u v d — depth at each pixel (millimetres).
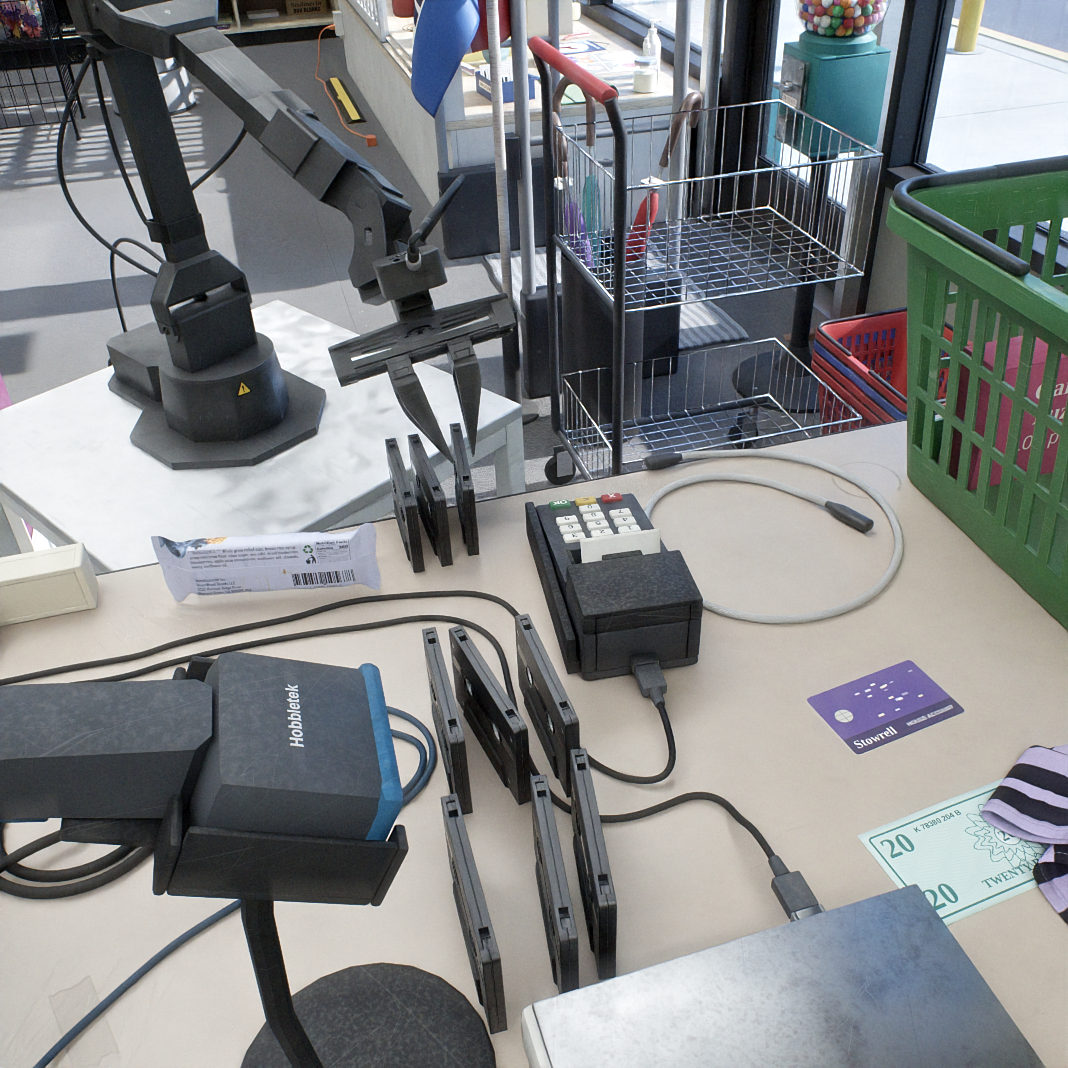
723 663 716
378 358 833
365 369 834
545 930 553
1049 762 617
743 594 773
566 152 2144
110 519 1037
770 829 605
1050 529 710
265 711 342
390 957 548
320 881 336
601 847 522
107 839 331
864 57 2339
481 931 490
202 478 1091
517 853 597
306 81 5901
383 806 333
